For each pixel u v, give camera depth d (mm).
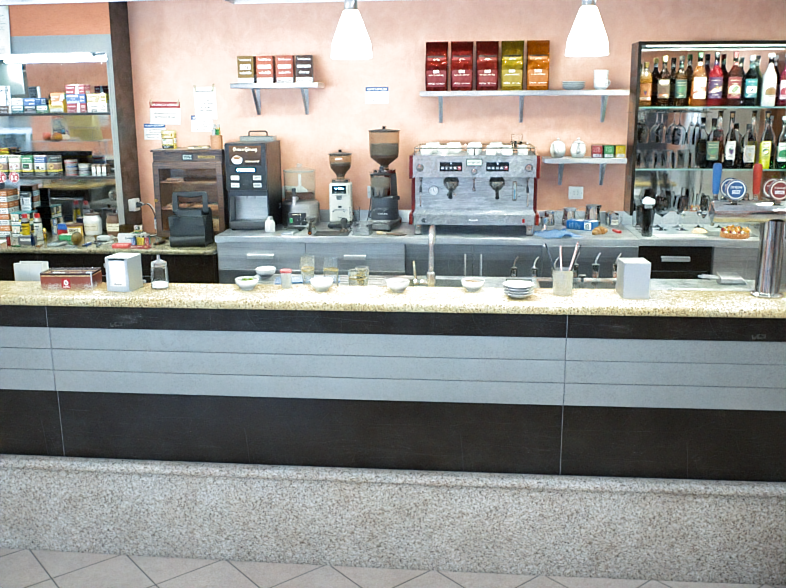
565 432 3186
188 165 5324
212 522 3391
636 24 5151
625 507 3195
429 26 5279
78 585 3248
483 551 3296
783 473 3135
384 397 3214
